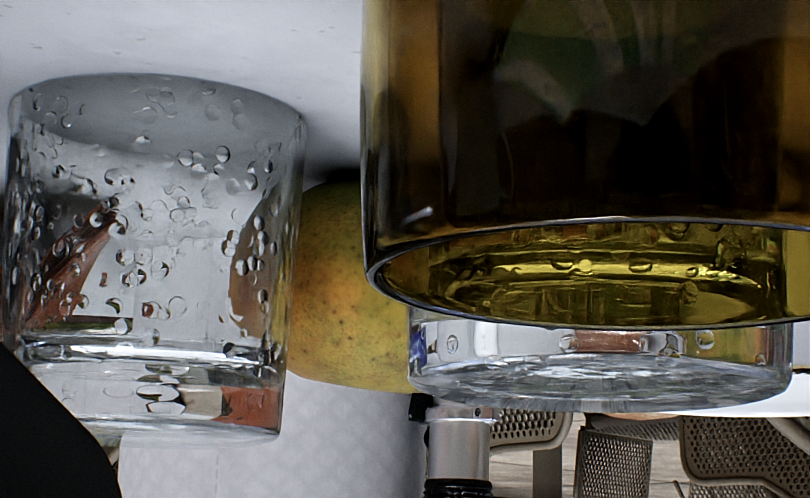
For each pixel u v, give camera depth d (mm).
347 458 589
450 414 598
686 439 2896
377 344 455
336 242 455
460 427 598
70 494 95
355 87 403
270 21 358
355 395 595
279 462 580
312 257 456
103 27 365
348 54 379
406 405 615
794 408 491
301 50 377
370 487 593
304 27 361
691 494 4115
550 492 3307
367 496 591
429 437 607
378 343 455
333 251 454
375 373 462
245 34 367
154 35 369
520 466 10293
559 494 3317
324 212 464
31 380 96
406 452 612
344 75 394
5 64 392
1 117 437
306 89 406
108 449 2015
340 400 591
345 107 420
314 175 488
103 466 100
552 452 3325
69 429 98
